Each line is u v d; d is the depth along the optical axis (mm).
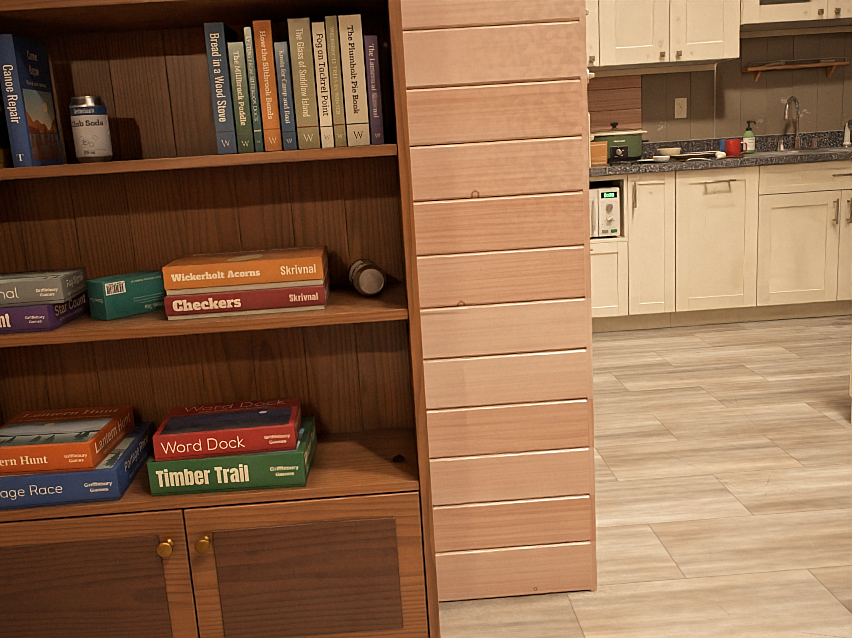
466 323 1887
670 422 3162
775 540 2226
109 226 1793
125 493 1638
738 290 4559
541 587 2029
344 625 1661
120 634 1643
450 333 1890
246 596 1639
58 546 1600
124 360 1854
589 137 1817
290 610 1649
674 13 4481
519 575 2020
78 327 1560
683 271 4515
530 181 1828
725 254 4515
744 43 4862
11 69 1465
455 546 1997
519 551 2007
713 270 4530
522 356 1908
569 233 1855
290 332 1858
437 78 1775
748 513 2389
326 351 1871
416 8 1744
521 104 1794
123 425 1766
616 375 3809
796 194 4457
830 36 4876
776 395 3395
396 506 1618
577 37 1771
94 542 1602
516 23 1764
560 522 1996
